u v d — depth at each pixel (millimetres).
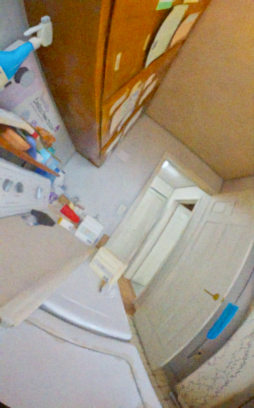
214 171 1934
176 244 2018
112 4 156
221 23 507
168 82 1202
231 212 1319
